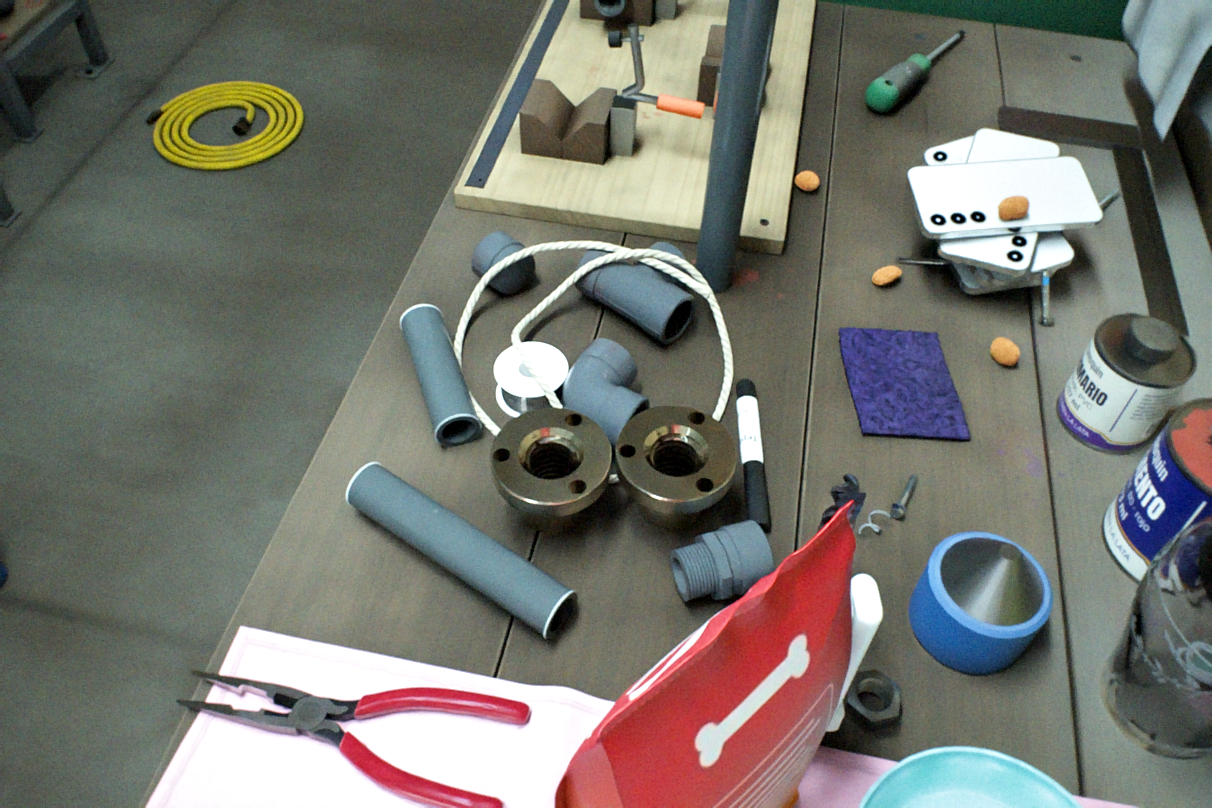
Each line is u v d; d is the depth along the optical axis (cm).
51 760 143.5
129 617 159.3
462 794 54.1
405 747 56.9
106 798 140.2
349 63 270.5
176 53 272.9
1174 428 60.5
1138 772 56.6
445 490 69.0
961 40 111.2
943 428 72.8
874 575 65.1
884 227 89.0
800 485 71.4
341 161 241.1
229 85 259.7
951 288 83.8
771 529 67.3
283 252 218.6
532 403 72.5
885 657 61.3
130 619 159.1
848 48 109.4
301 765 56.1
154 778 55.6
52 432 184.1
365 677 59.7
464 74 268.0
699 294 82.8
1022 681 60.3
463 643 61.4
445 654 60.9
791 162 92.3
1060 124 98.7
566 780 42.3
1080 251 87.3
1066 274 85.2
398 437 72.1
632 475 62.5
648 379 76.3
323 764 56.2
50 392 190.6
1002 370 77.6
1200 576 49.7
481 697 57.8
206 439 183.7
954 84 105.0
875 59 108.0
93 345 199.0
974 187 79.8
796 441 72.5
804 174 92.1
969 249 78.3
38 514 172.0
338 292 210.5
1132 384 67.1
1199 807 55.3
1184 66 81.1
